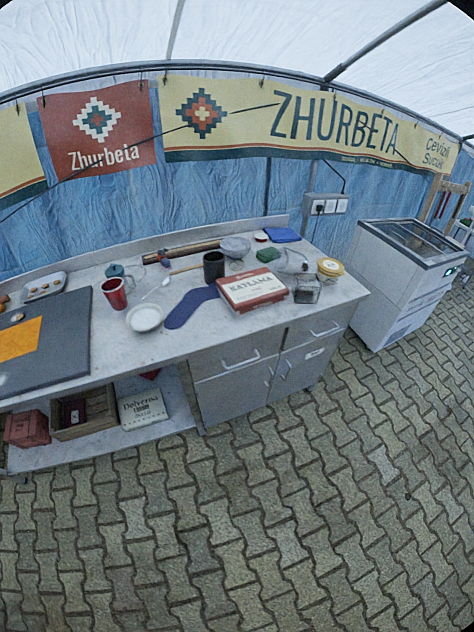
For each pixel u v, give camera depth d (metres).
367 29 0.498
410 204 1.920
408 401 1.374
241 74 0.806
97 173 0.871
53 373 0.564
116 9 0.347
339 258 2.040
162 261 0.913
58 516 0.884
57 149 0.718
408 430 1.232
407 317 1.396
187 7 0.405
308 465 1.152
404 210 1.960
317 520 0.939
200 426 1.150
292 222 1.586
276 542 0.880
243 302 0.734
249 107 0.892
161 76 0.680
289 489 1.064
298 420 1.340
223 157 1.038
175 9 0.406
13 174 0.695
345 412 1.361
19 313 0.734
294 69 0.820
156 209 1.203
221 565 0.807
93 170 0.854
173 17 0.440
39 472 1.036
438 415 1.275
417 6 0.314
